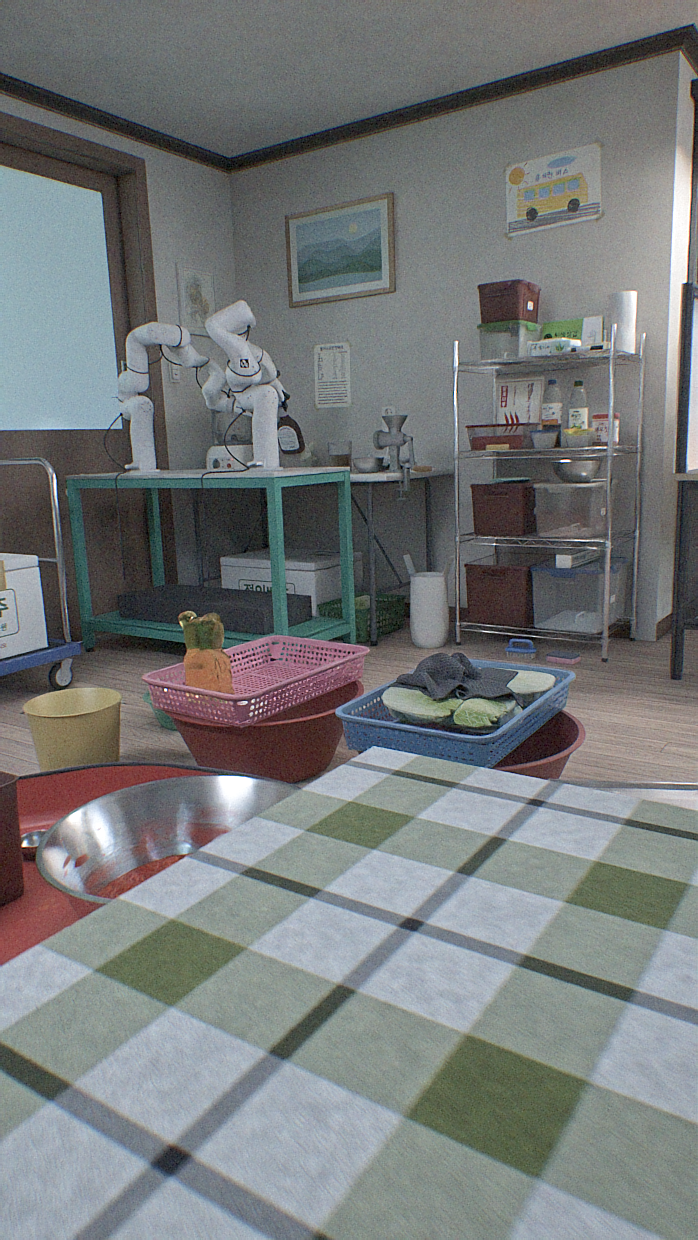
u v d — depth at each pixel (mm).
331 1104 190
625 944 245
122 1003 228
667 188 3145
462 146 3545
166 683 2091
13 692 3099
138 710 2828
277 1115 188
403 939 252
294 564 3807
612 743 2365
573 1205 163
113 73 3168
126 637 3939
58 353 3647
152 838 1727
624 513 3462
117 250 3840
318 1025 216
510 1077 196
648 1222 159
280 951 248
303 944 251
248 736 2049
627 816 327
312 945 251
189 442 4163
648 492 3393
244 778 1764
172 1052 209
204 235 4126
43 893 1669
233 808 1759
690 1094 189
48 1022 221
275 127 3769
